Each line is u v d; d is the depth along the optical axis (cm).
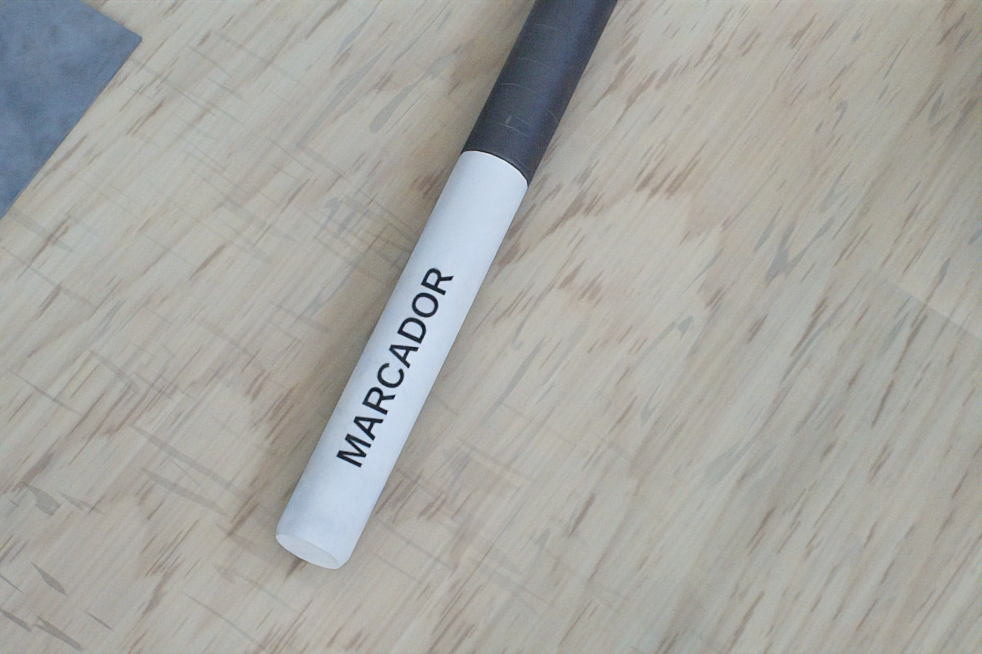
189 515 53.7
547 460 54.2
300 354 55.0
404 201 56.3
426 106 57.2
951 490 54.1
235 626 52.8
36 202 56.2
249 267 55.7
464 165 55.2
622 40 57.8
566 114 57.1
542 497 53.9
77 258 55.7
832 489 54.1
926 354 55.2
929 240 56.2
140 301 55.4
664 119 57.1
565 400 54.7
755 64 57.7
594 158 56.8
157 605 53.0
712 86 57.4
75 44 57.4
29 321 55.2
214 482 53.9
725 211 56.3
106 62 57.3
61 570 53.2
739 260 55.9
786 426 54.6
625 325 55.3
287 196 56.3
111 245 55.8
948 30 58.0
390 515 53.7
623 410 54.6
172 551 53.4
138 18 57.8
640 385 54.8
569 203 56.4
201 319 55.2
